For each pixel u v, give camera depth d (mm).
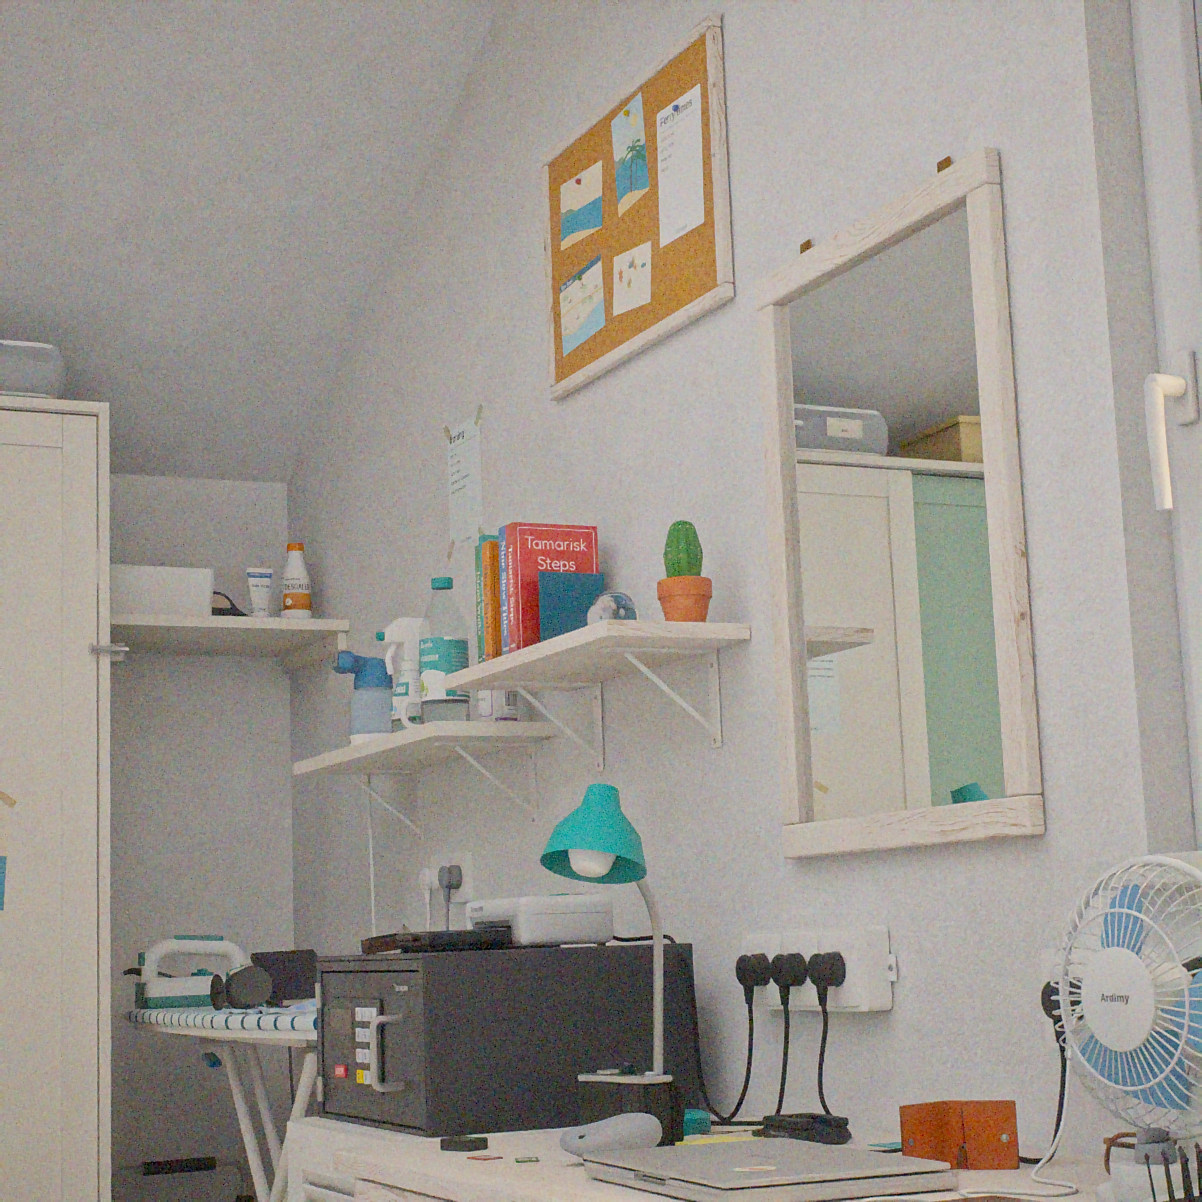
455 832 3671
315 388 4371
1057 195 2212
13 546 3761
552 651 2825
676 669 2949
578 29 3314
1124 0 2207
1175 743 2086
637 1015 2706
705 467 2891
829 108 2629
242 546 4561
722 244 2830
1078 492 2165
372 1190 2363
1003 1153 2008
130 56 3540
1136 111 2190
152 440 4403
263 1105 3781
